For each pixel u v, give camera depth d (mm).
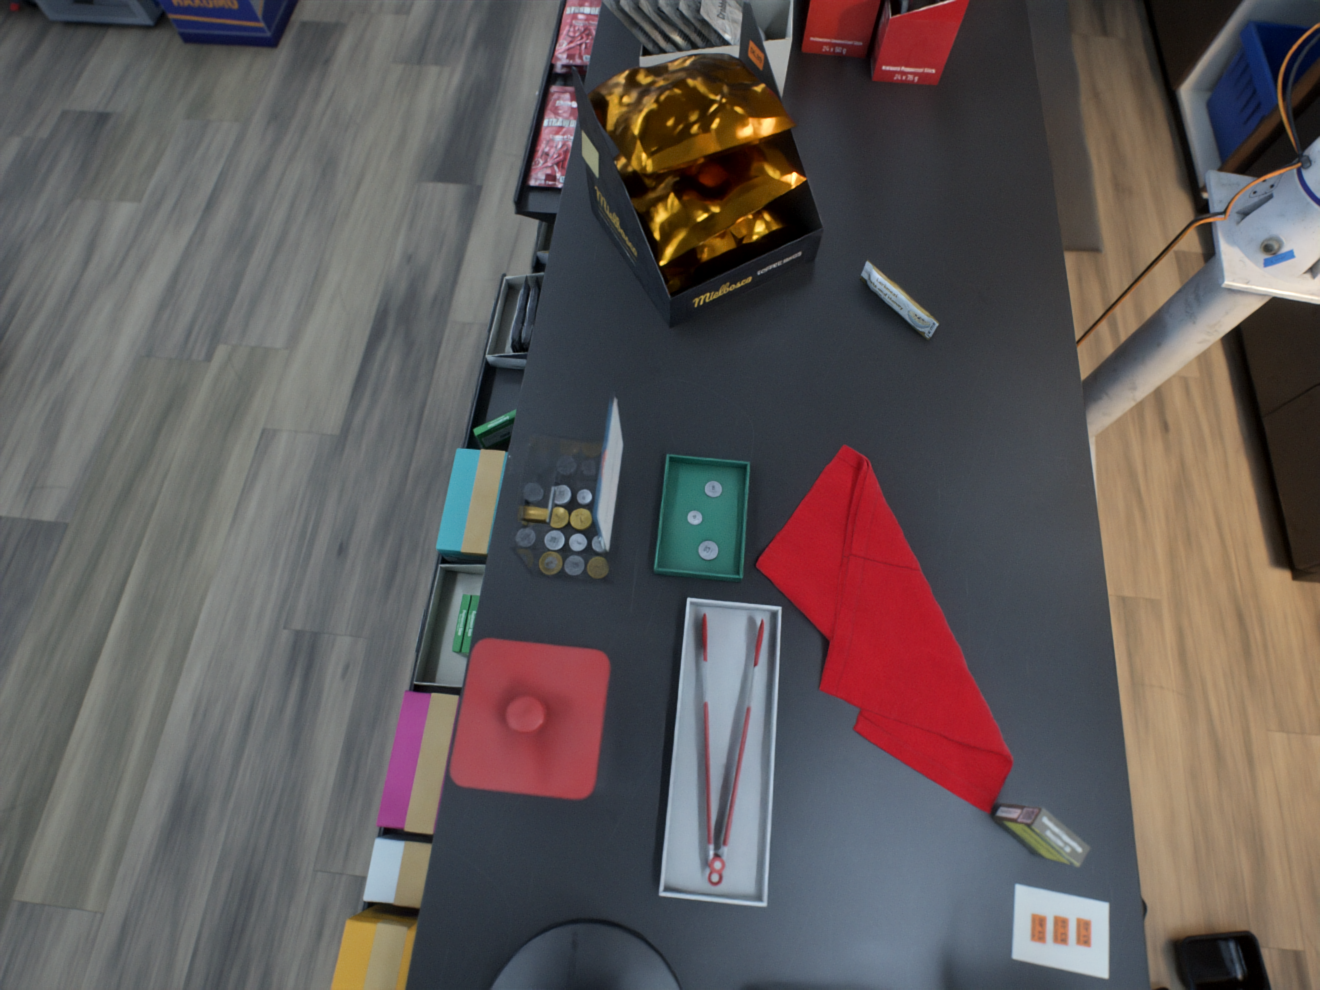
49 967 1484
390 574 1806
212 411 1972
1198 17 2226
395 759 855
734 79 827
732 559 838
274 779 1627
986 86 1129
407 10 2578
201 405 1979
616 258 998
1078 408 917
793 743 767
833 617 805
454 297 2113
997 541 851
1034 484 878
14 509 1863
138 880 1548
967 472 883
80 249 2177
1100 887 716
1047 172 1064
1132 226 2232
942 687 778
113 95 2420
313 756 1647
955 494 872
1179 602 1791
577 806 743
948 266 997
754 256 998
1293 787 1630
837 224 1022
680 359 939
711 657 797
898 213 1031
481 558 972
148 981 1478
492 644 636
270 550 1827
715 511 859
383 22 2554
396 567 1813
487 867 721
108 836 1579
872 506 847
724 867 694
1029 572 837
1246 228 1058
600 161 880
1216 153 2218
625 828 735
